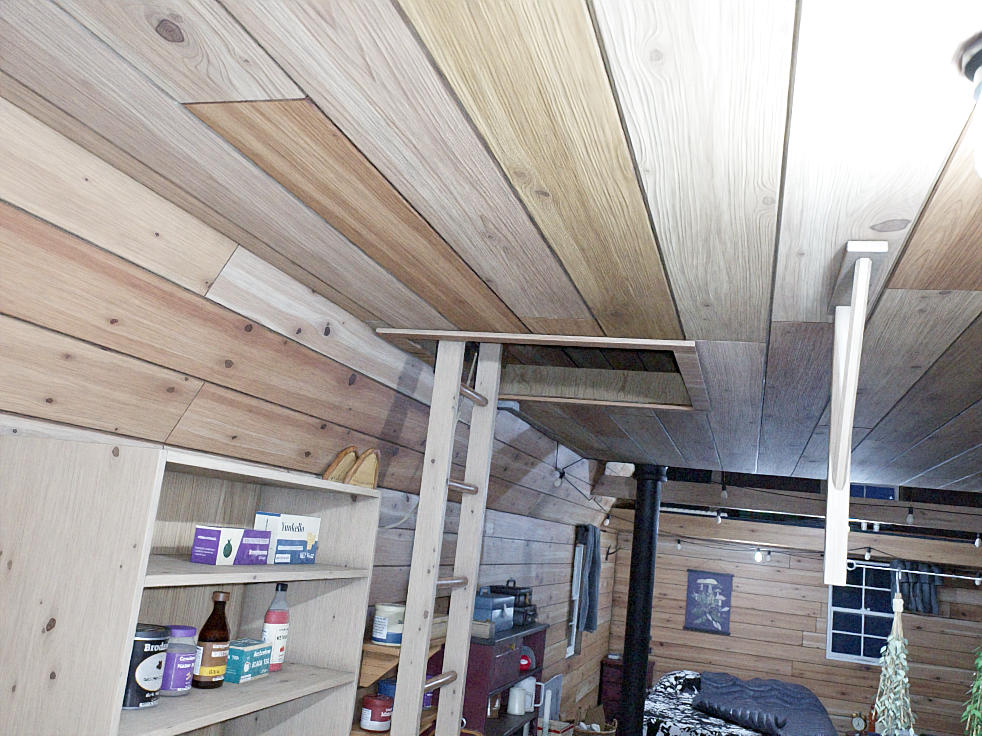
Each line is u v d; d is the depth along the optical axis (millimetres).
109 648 1351
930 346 1990
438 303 2091
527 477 4678
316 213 1569
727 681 7645
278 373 2175
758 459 4558
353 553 2214
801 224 1363
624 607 8556
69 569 1400
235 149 1324
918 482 4784
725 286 1716
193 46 1031
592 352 4103
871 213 1294
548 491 5253
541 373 3323
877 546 6887
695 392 2787
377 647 2933
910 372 2262
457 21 920
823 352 2152
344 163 1321
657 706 6877
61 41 1055
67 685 1359
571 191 1332
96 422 1738
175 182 1480
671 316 1975
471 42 956
